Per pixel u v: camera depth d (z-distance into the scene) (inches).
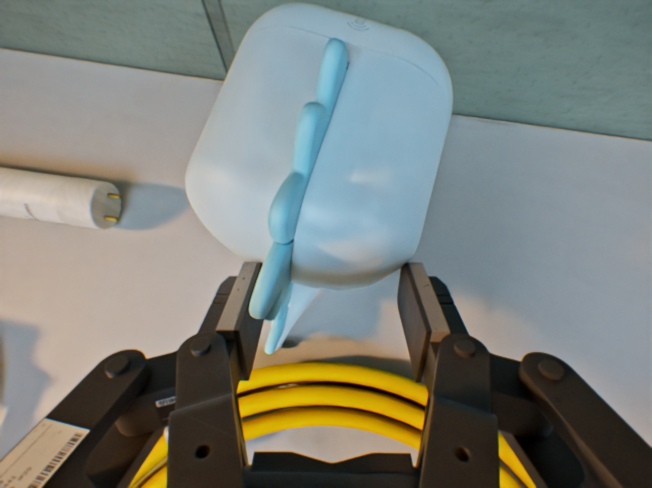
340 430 7.02
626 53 6.69
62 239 7.70
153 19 7.40
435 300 4.09
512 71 7.46
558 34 6.49
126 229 7.82
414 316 4.18
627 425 2.72
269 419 6.57
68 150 8.20
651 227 8.34
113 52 8.55
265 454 2.61
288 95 4.19
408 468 2.52
